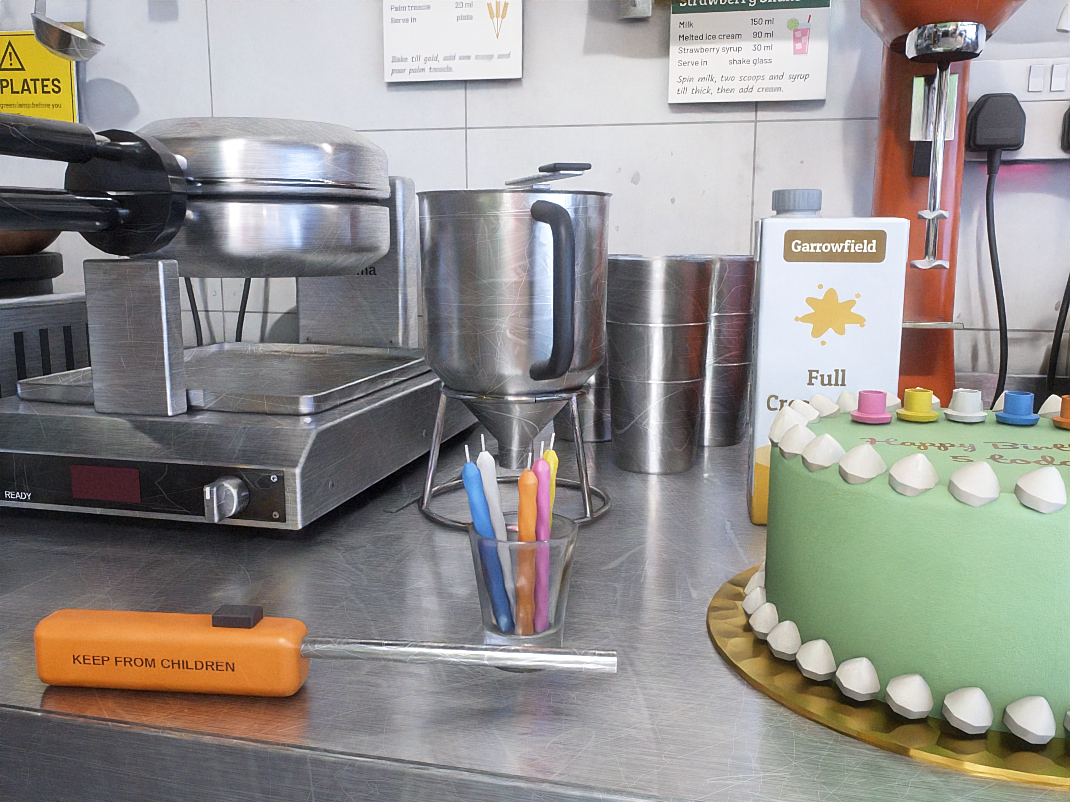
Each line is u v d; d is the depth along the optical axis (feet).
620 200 3.279
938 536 1.201
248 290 3.457
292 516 1.932
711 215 3.216
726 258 2.734
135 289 2.062
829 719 1.237
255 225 2.264
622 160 3.255
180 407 2.125
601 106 3.242
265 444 1.970
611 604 1.654
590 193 1.995
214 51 3.539
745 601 1.548
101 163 2.034
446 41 3.280
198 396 2.151
